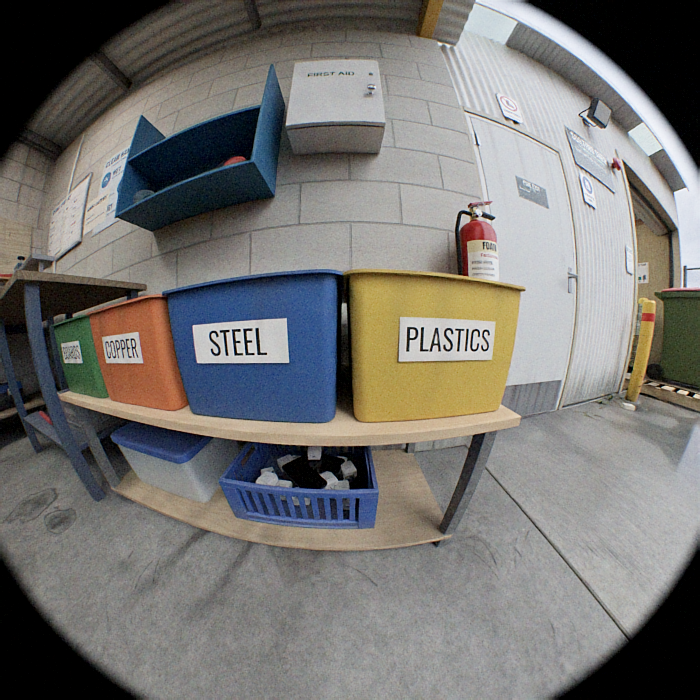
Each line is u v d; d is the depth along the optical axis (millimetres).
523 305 794
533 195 646
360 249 617
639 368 686
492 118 527
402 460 654
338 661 126
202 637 121
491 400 262
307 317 230
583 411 838
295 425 263
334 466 531
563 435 677
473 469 290
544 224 684
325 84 325
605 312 789
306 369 247
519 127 522
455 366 247
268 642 147
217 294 220
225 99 413
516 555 266
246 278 209
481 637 126
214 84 371
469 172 530
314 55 354
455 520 326
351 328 248
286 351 239
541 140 527
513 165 610
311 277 218
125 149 412
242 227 589
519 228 703
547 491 417
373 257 623
